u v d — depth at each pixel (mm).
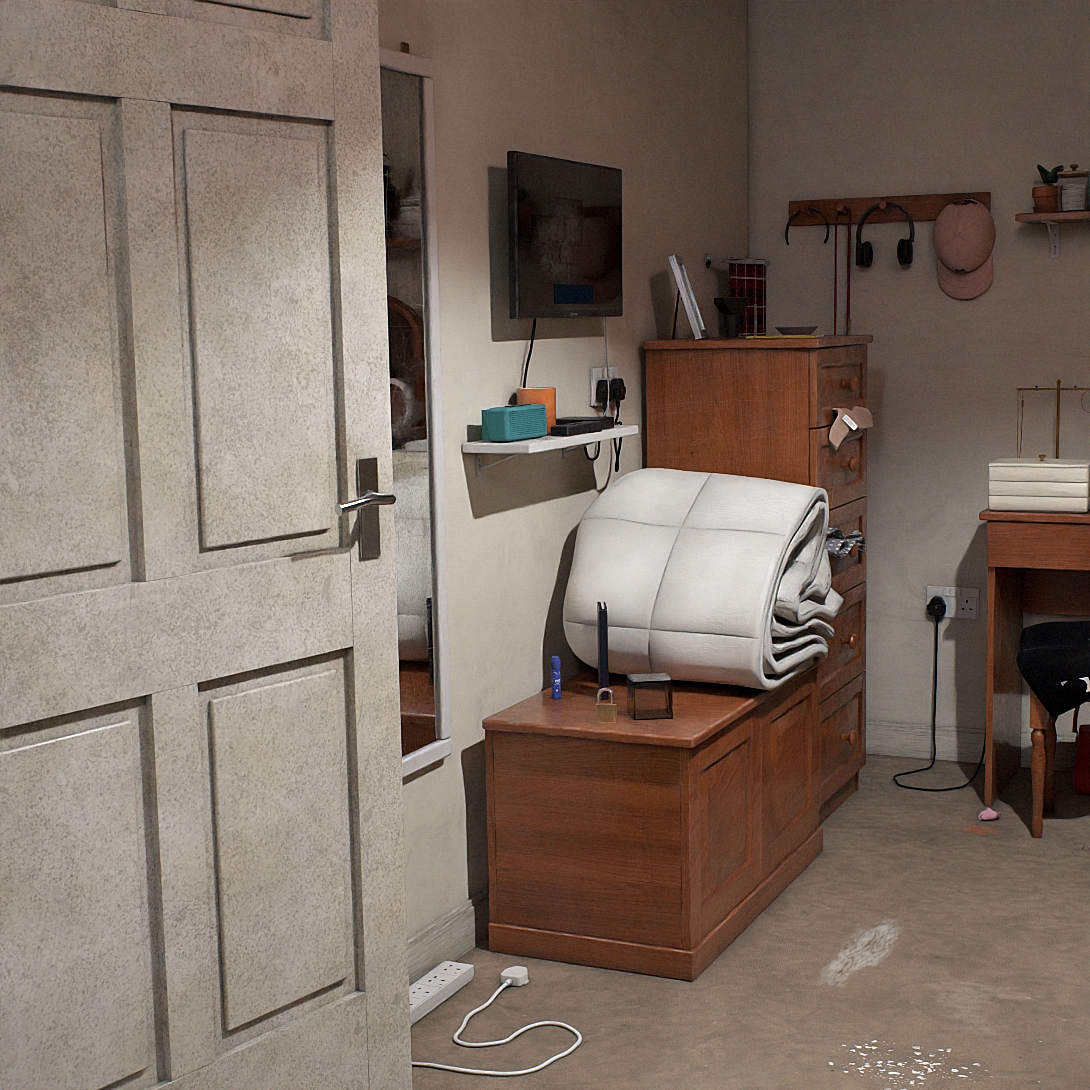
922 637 4931
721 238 4779
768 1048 3031
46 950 2211
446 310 3370
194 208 2328
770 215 4959
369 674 2654
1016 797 4546
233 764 2449
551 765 3413
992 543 4358
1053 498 4297
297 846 2562
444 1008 3235
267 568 2470
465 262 3433
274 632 2489
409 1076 2790
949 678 4914
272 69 2417
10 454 2122
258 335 2435
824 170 4878
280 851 2534
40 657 2169
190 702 2371
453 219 3382
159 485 2304
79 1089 2267
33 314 2135
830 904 3758
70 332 2181
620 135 4113
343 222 2547
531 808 3444
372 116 2582
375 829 2687
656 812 3331
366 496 2540
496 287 3559
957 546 4857
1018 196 4668
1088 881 3873
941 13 4690
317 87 2488
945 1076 2906
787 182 4926
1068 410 4684
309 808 2577
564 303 3692
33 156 2121
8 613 2127
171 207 2290
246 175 2399
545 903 3458
